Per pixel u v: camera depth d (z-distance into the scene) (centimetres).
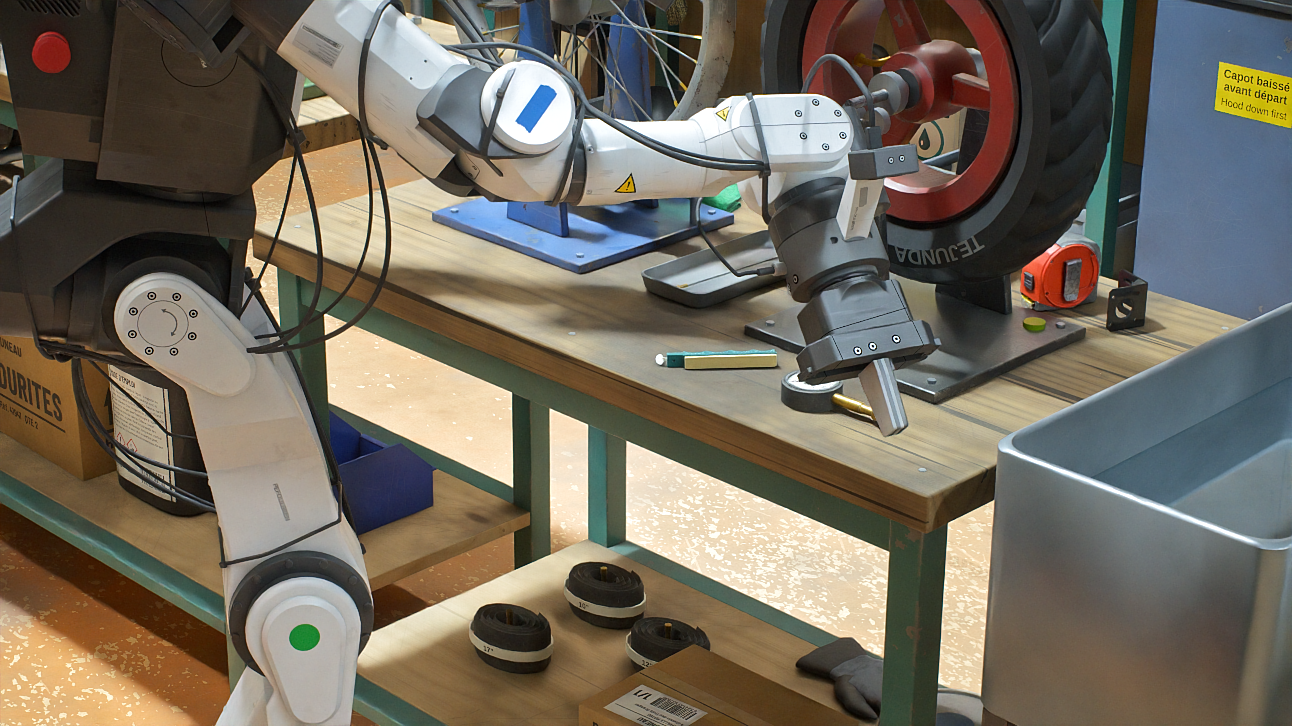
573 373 252.7
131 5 192.5
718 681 284.6
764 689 282.9
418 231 287.4
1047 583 214.3
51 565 379.7
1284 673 202.7
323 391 296.2
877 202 199.1
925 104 243.2
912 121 245.0
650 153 199.1
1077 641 213.6
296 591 232.5
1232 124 385.0
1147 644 208.0
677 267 272.8
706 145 200.8
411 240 284.4
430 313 267.6
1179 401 235.8
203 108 210.5
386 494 347.5
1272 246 385.8
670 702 279.9
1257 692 202.0
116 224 217.5
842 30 249.9
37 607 366.9
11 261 216.8
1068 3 229.7
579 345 254.4
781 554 385.2
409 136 193.6
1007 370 248.5
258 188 553.9
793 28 252.4
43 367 361.5
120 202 216.8
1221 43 382.4
